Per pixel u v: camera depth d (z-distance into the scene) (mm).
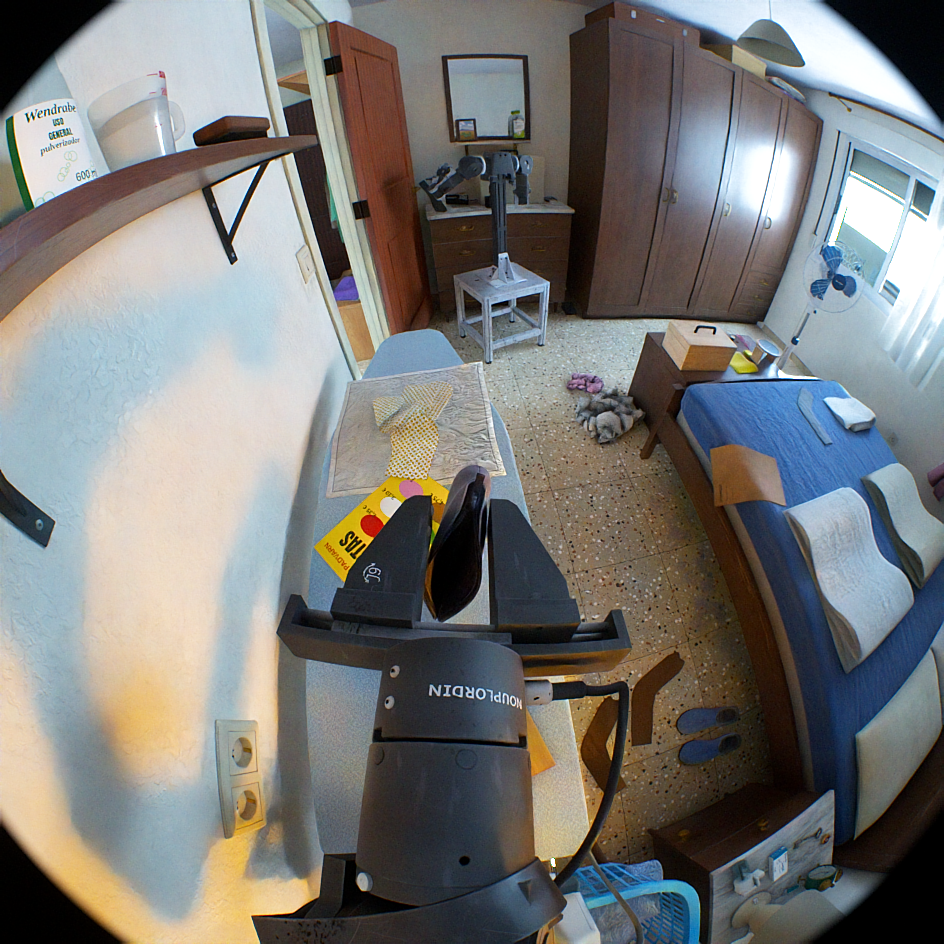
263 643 387
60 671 95
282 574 486
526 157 1301
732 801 536
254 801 227
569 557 1347
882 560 590
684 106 991
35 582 98
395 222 1560
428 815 61
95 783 70
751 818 390
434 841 55
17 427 95
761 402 1099
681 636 1093
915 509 628
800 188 1210
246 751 267
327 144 966
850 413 1006
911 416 967
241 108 293
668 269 1990
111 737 113
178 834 110
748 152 1131
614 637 129
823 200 1114
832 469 875
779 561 762
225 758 223
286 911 135
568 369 2041
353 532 502
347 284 2040
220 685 276
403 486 546
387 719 91
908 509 642
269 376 522
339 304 1895
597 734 920
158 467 261
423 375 709
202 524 322
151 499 246
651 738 877
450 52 1083
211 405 361
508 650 115
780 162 1097
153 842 79
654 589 1224
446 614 201
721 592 1166
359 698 360
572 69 1157
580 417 1725
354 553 481
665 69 812
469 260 2024
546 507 1492
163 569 246
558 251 2008
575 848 224
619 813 723
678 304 2236
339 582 457
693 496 1196
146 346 241
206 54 141
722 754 732
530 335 2080
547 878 50
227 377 398
